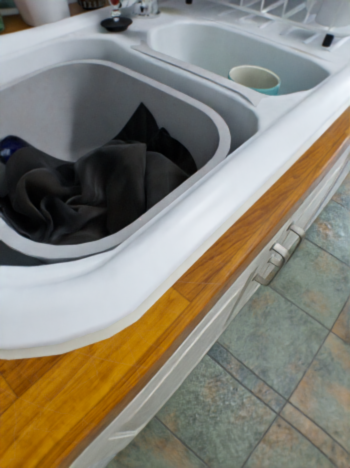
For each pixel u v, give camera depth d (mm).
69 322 168
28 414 147
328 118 304
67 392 155
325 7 416
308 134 280
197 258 206
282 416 913
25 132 449
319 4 433
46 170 380
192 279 196
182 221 203
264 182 245
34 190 392
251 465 831
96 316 170
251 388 967
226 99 358
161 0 540
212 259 206
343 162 761
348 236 1345
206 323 431
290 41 440
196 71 377
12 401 150
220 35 490
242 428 894
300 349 1044
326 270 1237
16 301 165
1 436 141
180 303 186
